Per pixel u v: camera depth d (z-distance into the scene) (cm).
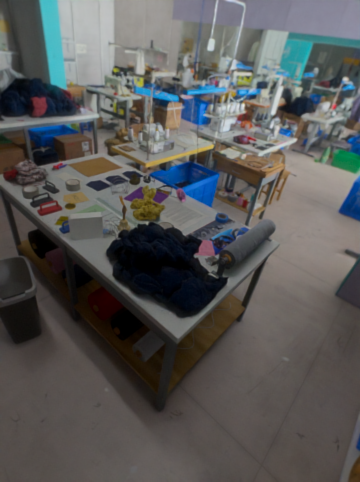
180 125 689.1
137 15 915.0
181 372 163.8
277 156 448.4
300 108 665.2
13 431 145.9
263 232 156.5
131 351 170.8
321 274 281.7
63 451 141.6
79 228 149.5
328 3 587.7
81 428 150.6
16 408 154.5
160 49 891.0
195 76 826.2
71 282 180.4
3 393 159.8
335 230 357.5
